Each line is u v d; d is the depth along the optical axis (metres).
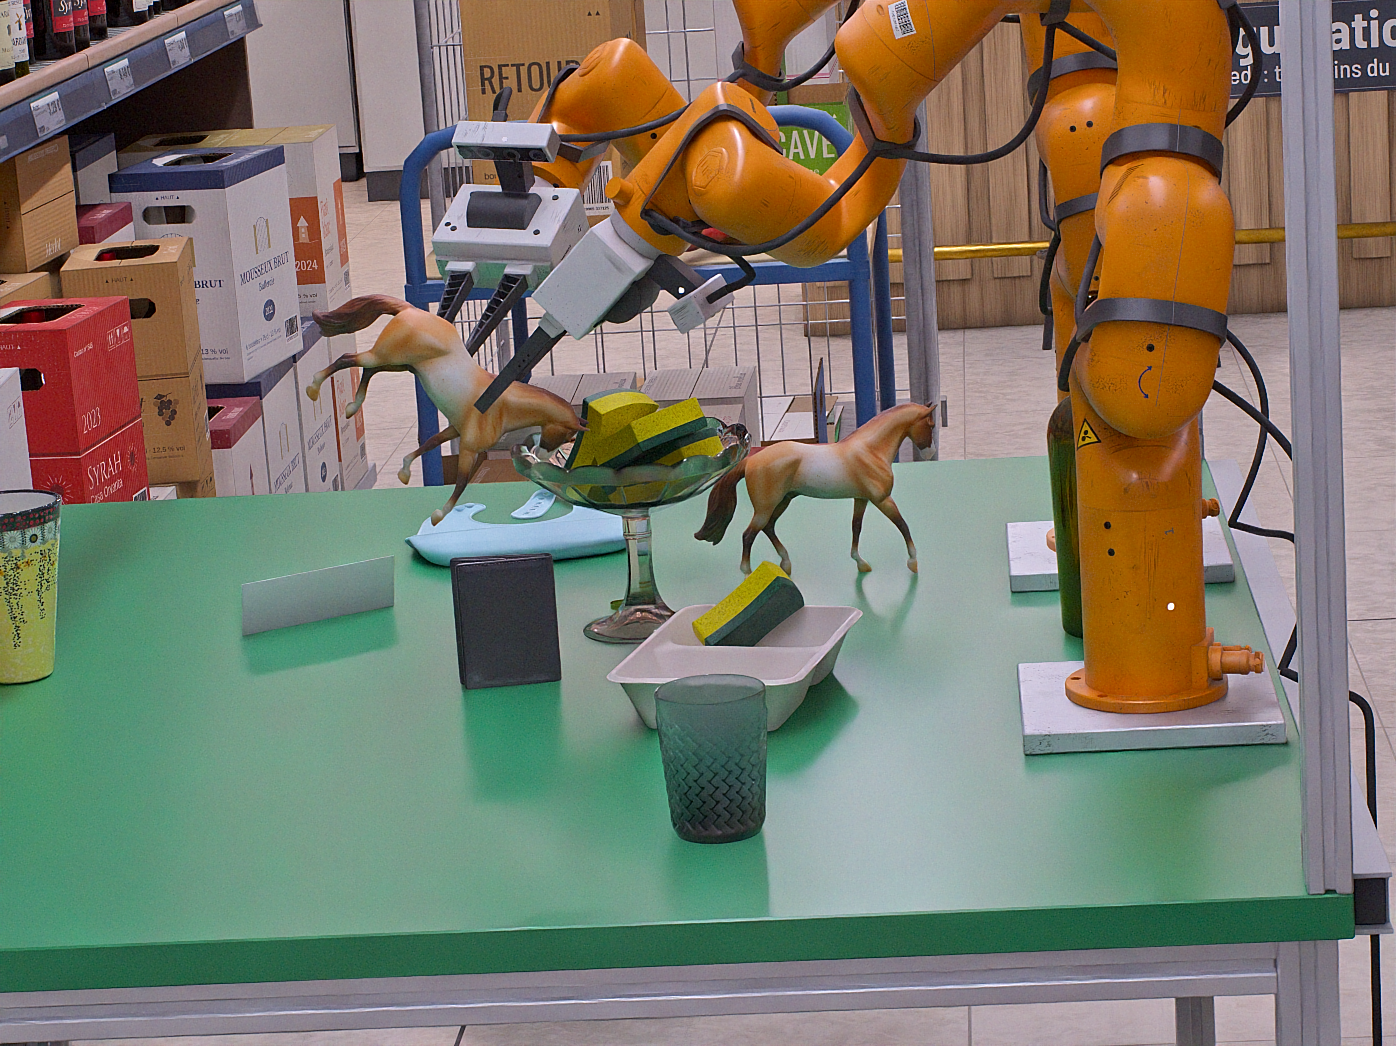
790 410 6.547
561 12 4.798
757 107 2.892
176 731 2.943
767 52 3.162
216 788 2.780
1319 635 2.346
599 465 3.102
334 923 2.453
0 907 2.533
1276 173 8.453
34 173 5.046
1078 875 2.450
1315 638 2.339
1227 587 3.174
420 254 4.573
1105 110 3.086
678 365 8.366
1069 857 2.488
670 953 2.417
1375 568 6.125
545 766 2.780
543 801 2.692
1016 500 3.556
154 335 5.041
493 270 3.126
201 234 5.635
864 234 4.531
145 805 2.748
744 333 8.718
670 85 3.200
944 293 8.572
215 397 5.700
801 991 2.430
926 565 3.323
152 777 2.820
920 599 3.203
